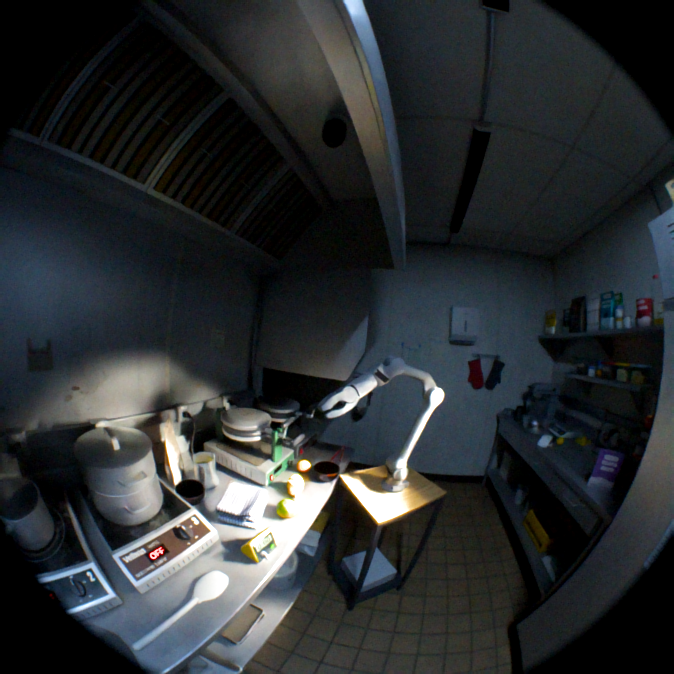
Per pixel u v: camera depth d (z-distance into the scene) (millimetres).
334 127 620
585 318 1061
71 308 365
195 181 632
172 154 460
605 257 815
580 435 906
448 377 2076
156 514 338
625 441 457
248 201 887
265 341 1434
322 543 974
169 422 698
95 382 463
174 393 839
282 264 1426
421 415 809
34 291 208
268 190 916
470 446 1933
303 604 585
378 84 243
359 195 1243
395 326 2280
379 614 516
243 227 984
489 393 1918
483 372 1957
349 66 169
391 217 660
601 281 911
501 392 1873
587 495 375
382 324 2325
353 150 846
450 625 326
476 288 2019
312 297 1340
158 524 307
